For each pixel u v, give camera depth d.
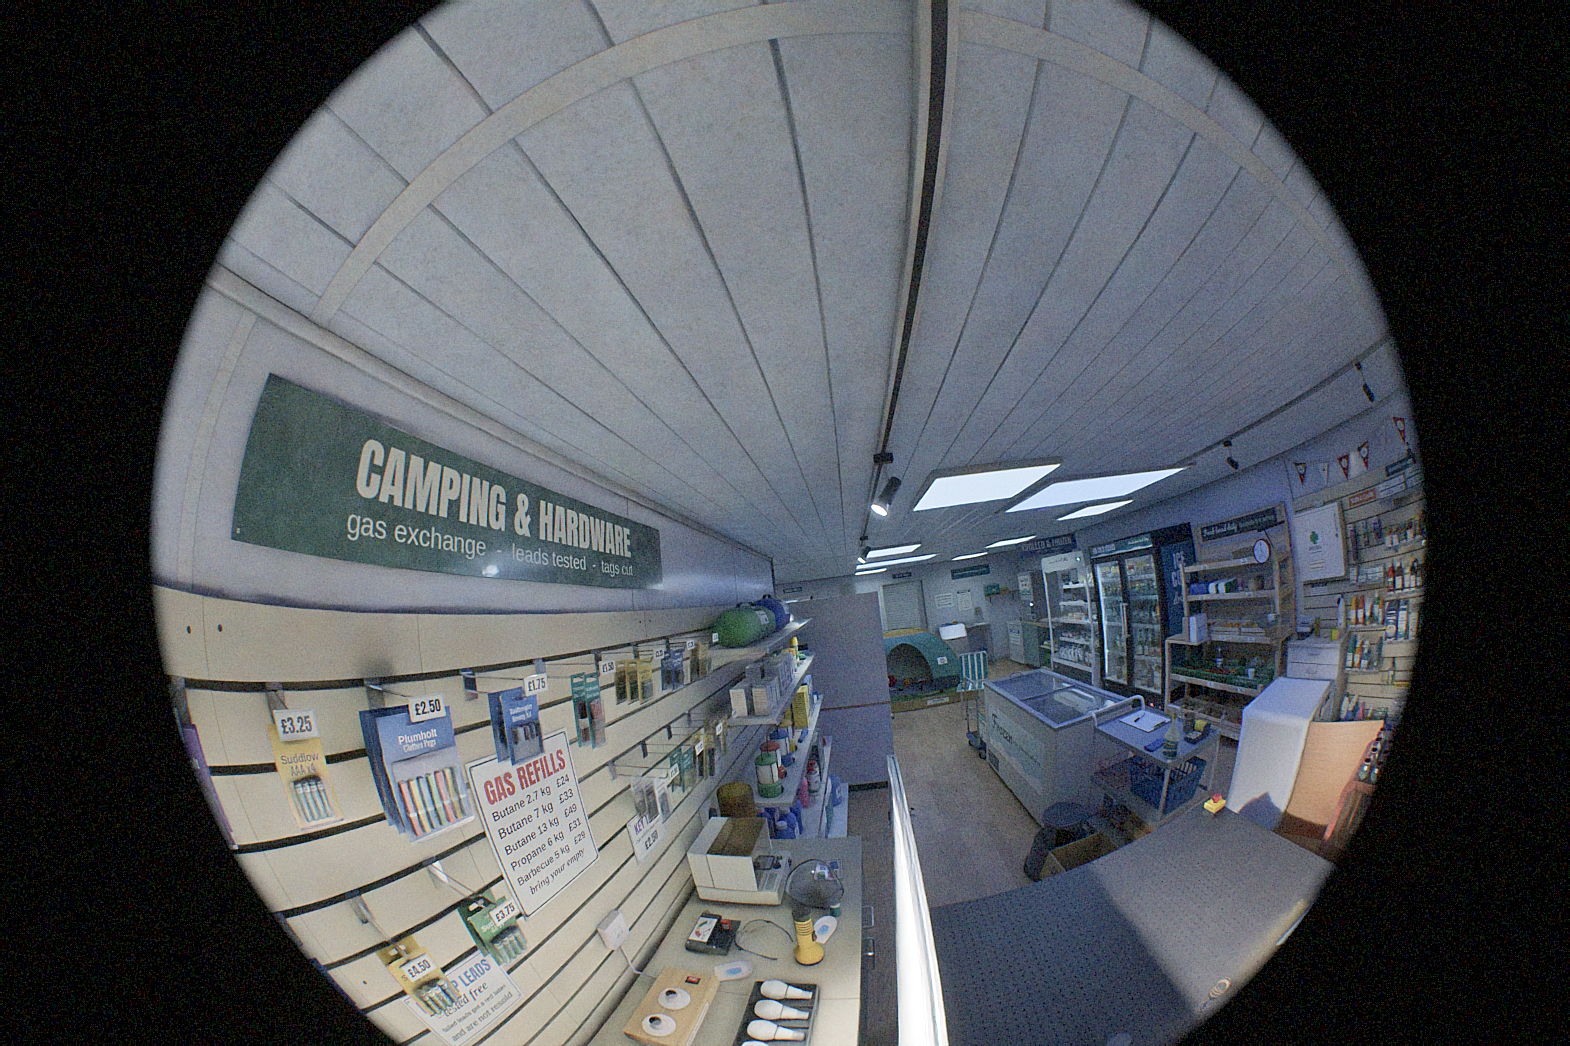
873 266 0.445
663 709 1.201
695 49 0.129
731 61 0.149
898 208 0.342
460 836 0.358
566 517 0.873
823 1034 0.352
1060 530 4.820
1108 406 0.887
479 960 0.219
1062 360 0.670
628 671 0.876
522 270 0.337
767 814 1.667
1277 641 1.222
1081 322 0.530
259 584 0.147
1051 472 1.612
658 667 1.256
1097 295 0.451
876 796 3.046
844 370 0.716
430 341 0.377
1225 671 1.741
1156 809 1.044
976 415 0.960
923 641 6.110
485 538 0.603
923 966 0.234
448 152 0.132
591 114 0.172
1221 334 0.428
